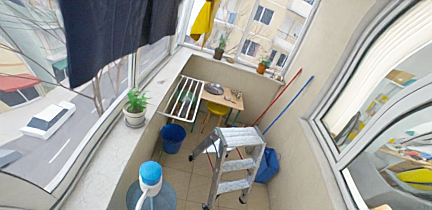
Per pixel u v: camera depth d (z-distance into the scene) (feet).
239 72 7.323
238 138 4.362
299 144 5.112
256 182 6.331
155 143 5.954
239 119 8.978
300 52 6.368
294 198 4.446
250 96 8.049
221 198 5.396
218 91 6.817
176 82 7.010
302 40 6.346
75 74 0.605
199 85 7.867
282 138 6.275
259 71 6.982
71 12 0.476
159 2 1.369
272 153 6.564
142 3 1.065
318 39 5.160
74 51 0.554
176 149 6.069
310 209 3.621
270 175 5.971
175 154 6.276
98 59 0.774
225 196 5.498
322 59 4.811
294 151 5.270
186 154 6.439
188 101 4.395
